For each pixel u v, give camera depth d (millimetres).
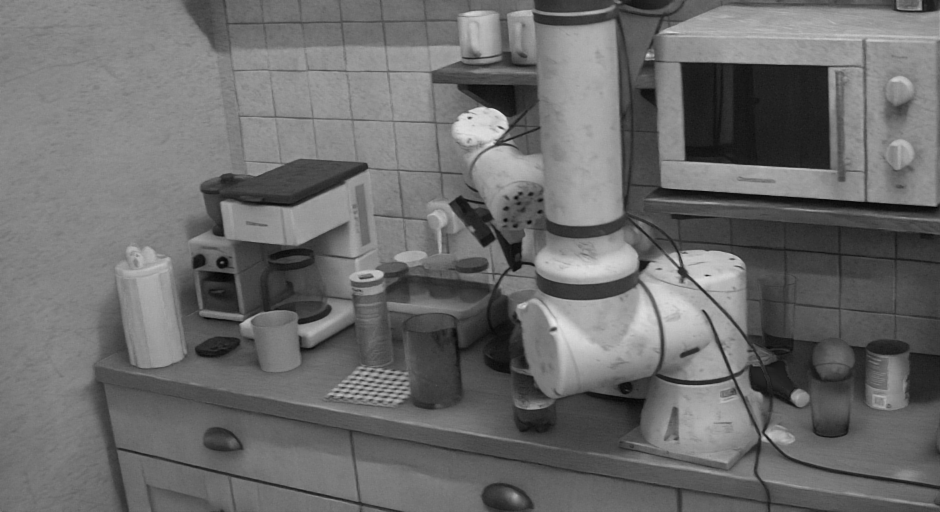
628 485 2238
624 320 2057
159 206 3021
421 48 2841
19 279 2681
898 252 2453
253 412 2630
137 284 2707
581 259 2025
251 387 2621
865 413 2270
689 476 2149
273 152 3130
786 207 2136
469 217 2551
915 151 2011
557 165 1990
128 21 2884
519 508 2344
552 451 2270
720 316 2115
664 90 2192
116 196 2902
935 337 2464
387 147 2962
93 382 2884
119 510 2978
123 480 2907
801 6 2348
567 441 2280
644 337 2077
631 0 2005
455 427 2372
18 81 2634
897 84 1961
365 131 2979
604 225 2010
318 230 2758
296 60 3015
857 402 2314
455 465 2412
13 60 2617
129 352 2778
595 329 2043
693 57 2149
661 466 2170
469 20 2580
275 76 3059
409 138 2926
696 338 2110
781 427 2251
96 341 2883
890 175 2043
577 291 2024
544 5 1913
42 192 2716
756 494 2096
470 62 2609
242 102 3132
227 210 2770
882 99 2013
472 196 2512
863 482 2040
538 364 2127
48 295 2753
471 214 2553
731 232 2613
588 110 1947
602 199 1998
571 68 1926
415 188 2958
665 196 2253
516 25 2504
